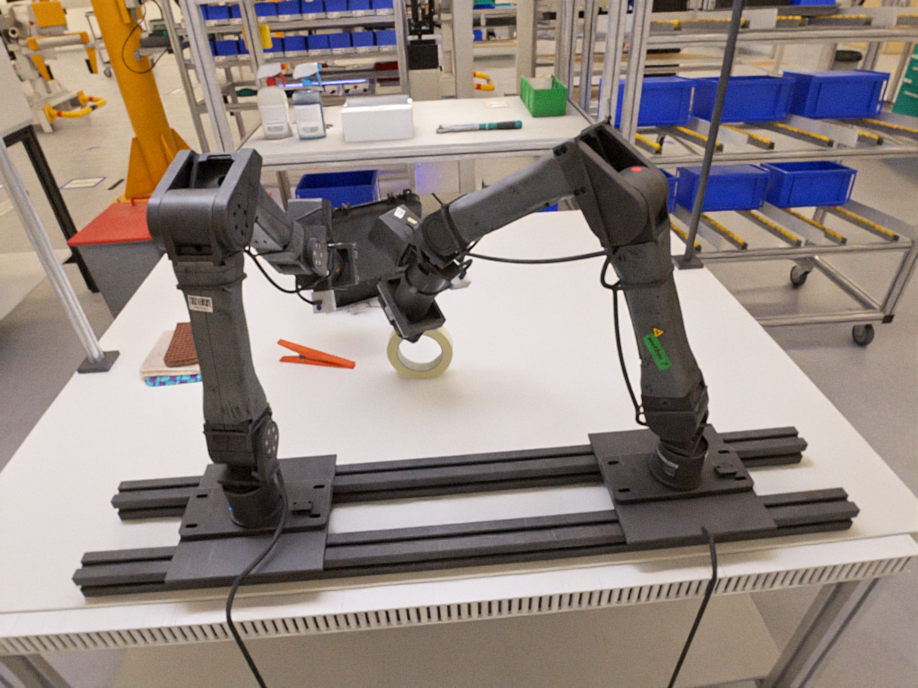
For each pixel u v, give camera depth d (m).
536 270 1.340
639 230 0.568
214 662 1.135
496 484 0.800
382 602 0.681
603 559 0.712
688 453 0.690
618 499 0.719
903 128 1.901
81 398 1.020
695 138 1.908
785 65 6.223
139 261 2.084
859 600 0.848
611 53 1.596
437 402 0.971
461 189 3.604
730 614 1.171
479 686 1.080
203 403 0.645
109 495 0.830
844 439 0.858
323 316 1.214
